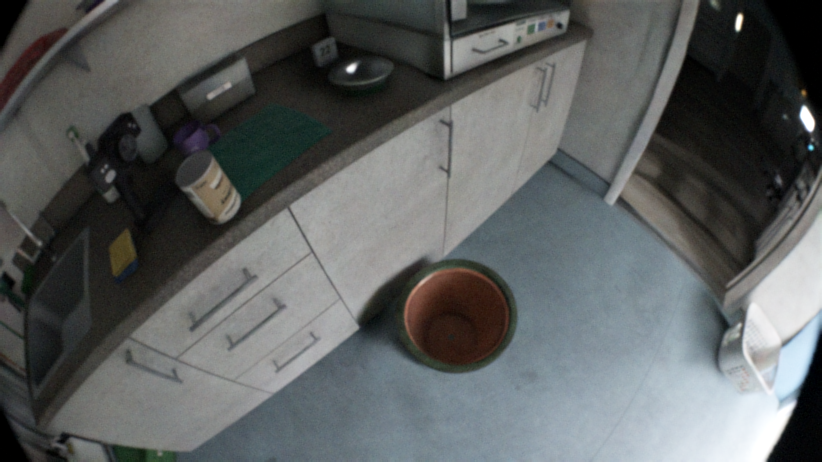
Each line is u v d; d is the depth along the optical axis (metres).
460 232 1.287
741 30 1.985
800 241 0.401
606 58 1.049
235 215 0.491
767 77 1.661
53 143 0.437
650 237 1.375
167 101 0.682
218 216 0.468
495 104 0.857
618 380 0.997
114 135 0.348
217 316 0.595
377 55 0.794
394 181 0.759
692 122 2.032
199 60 0.691
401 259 1.053
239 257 0.553
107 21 0.391
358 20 0.748
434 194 0.936
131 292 0.415
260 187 0.523
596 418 0.925
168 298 0.440
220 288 0.559
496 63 0.728
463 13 0.540
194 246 0.461
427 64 0.682
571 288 1.284
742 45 2.210
